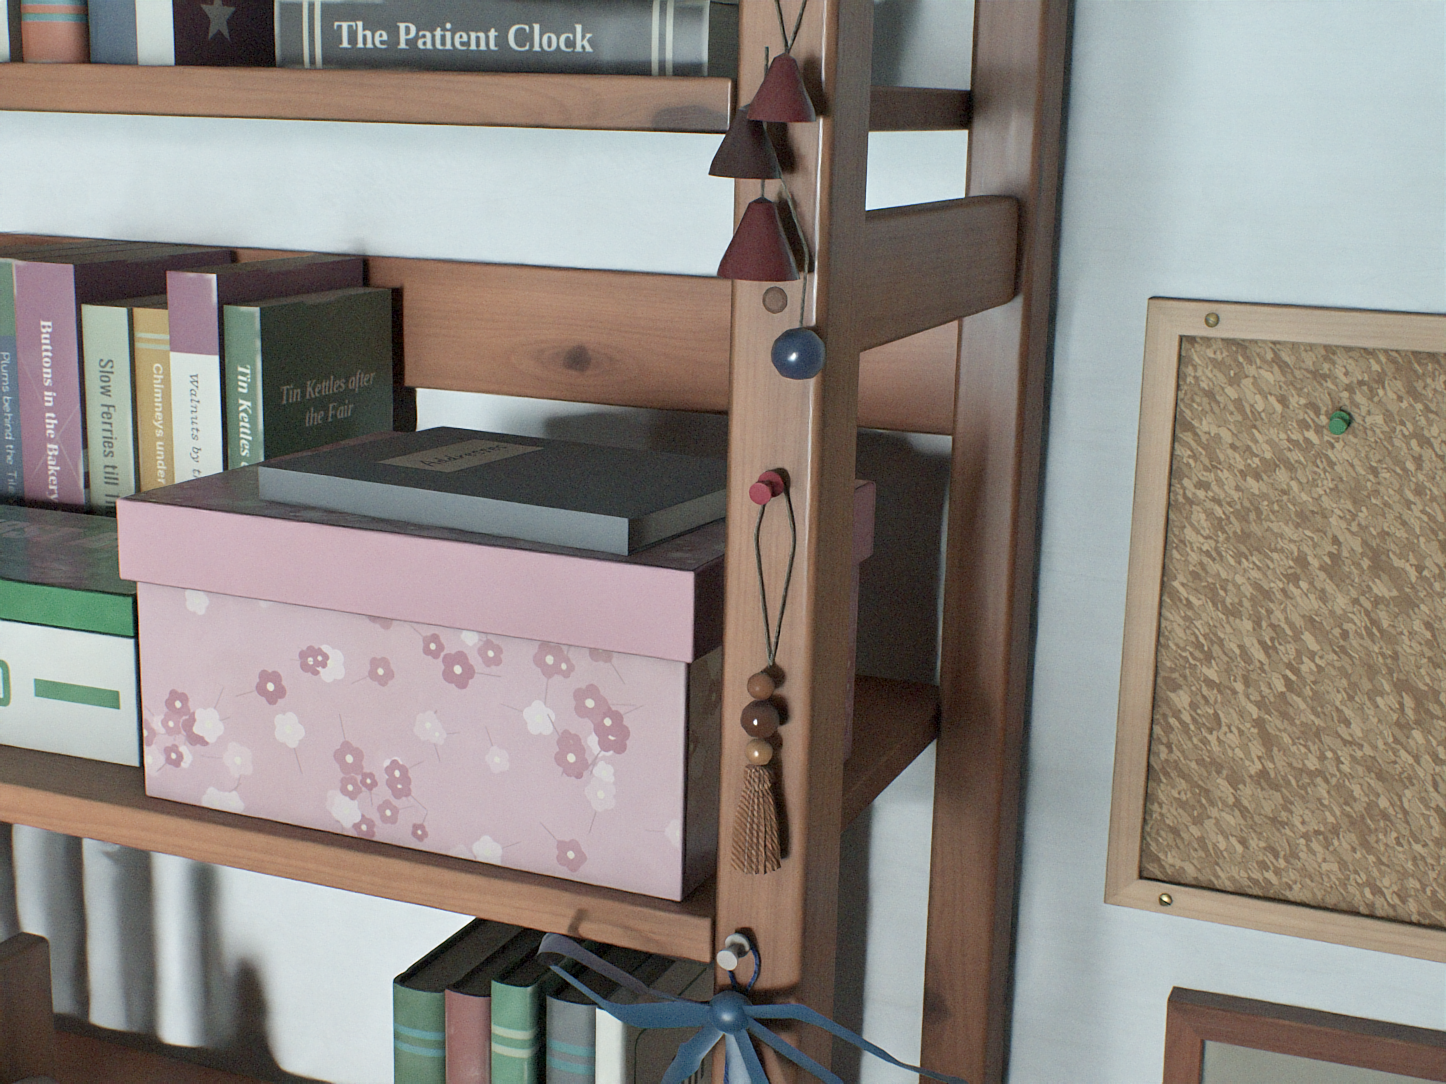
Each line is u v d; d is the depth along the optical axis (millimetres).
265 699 765
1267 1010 957
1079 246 930
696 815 711
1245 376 904
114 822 792
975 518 916
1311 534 906
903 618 1001
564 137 1021
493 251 1050
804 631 657
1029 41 864
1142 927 985
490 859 737
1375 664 907
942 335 950
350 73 684
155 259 1031
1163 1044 993
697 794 710
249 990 1217
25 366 997
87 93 727
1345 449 893
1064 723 979
